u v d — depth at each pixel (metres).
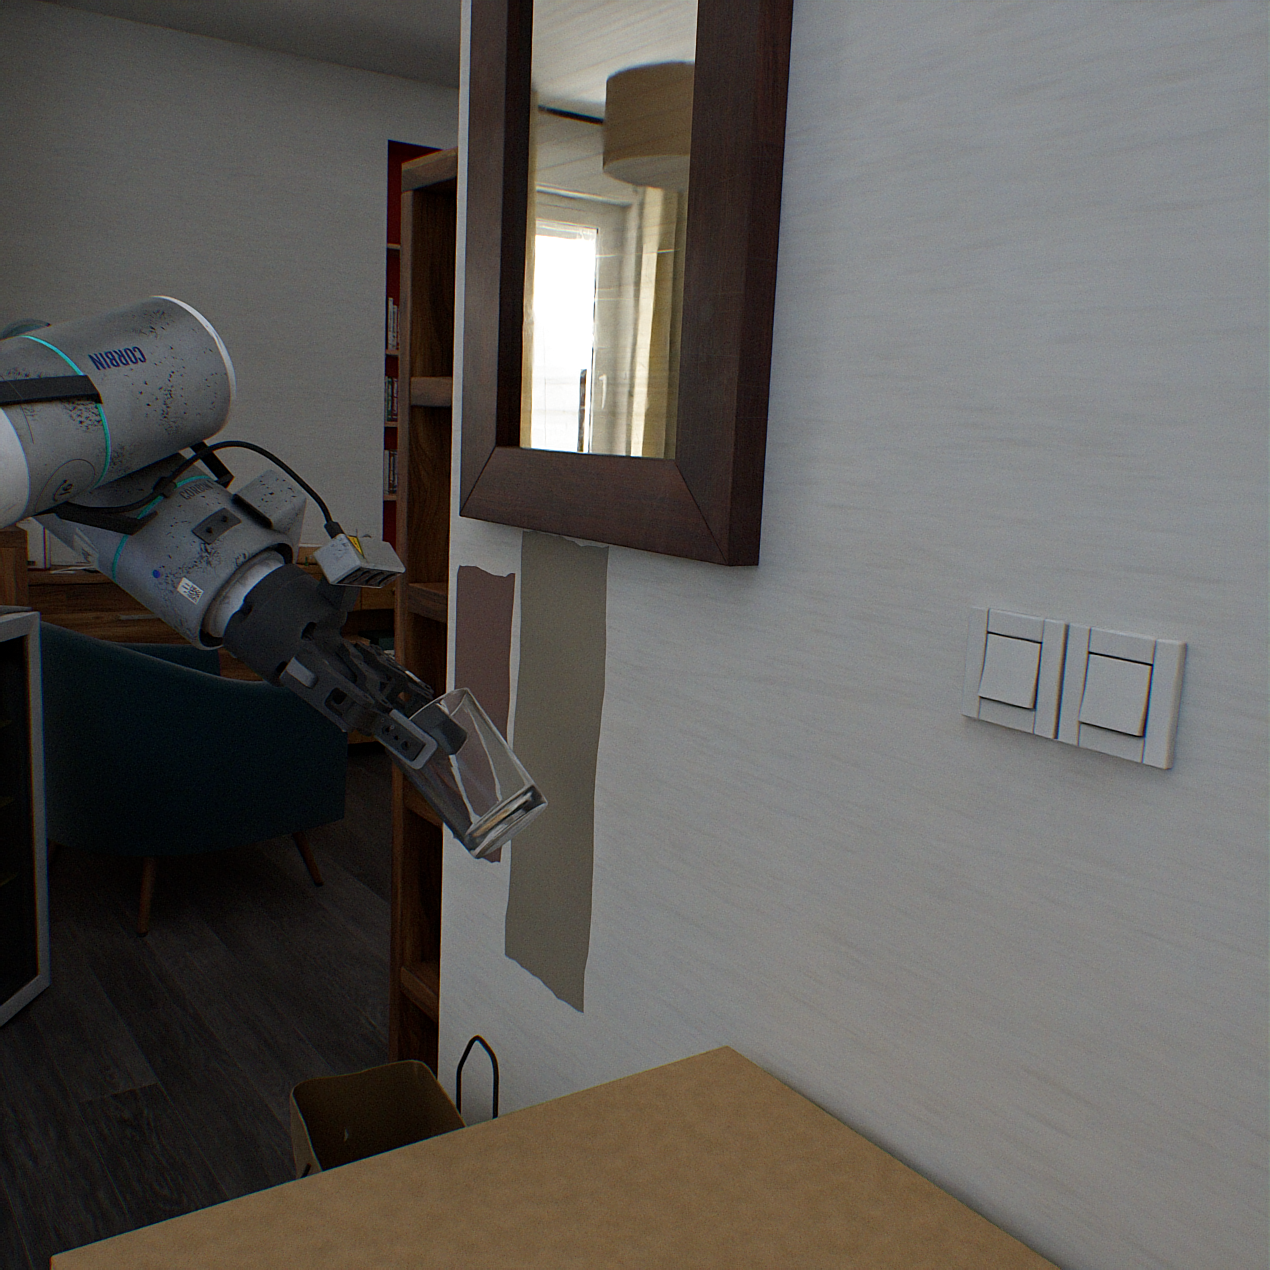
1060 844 0.858
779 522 1.073
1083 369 0.823
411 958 2.111
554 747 1.397
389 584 4.791
